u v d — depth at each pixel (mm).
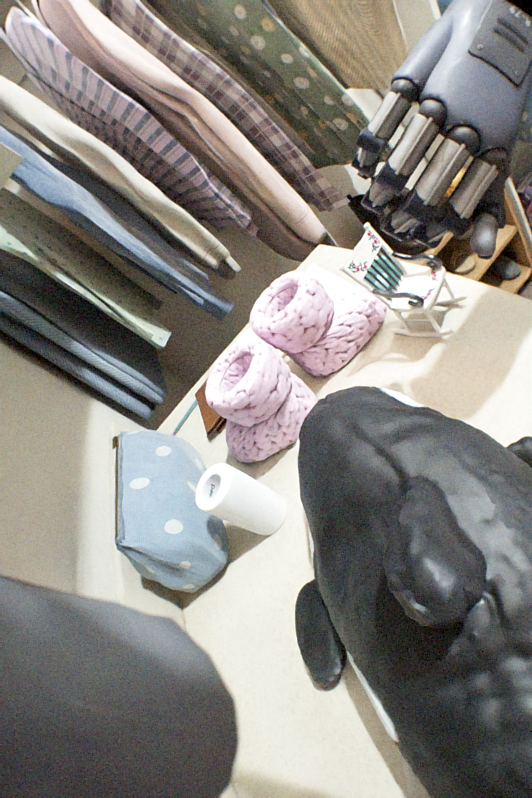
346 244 1174
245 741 230
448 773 91
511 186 851
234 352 358
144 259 554
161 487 355
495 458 152
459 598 85
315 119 640
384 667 134
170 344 1170
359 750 175
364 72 550
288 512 333
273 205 601
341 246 1173
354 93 897
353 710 196
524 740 80
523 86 123
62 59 333
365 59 511
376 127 154
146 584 357
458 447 162
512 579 110
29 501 346
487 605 111
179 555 316
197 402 540
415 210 172
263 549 331
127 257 581
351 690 206
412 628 129
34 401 495
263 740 222
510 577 110
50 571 299
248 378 311
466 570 95
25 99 356
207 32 515
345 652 210
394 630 137
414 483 143
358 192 1089
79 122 679
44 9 359
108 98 395
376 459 183
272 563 315
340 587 186
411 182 1114
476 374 260
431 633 121
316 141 740
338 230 1141
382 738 172
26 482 364
